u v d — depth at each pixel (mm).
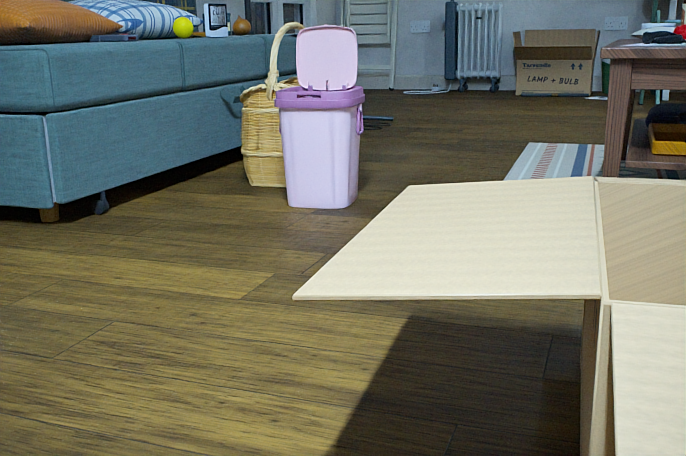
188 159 2295
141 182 2351
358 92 1931
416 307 1259
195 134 2323
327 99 1858
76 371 1047
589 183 935
